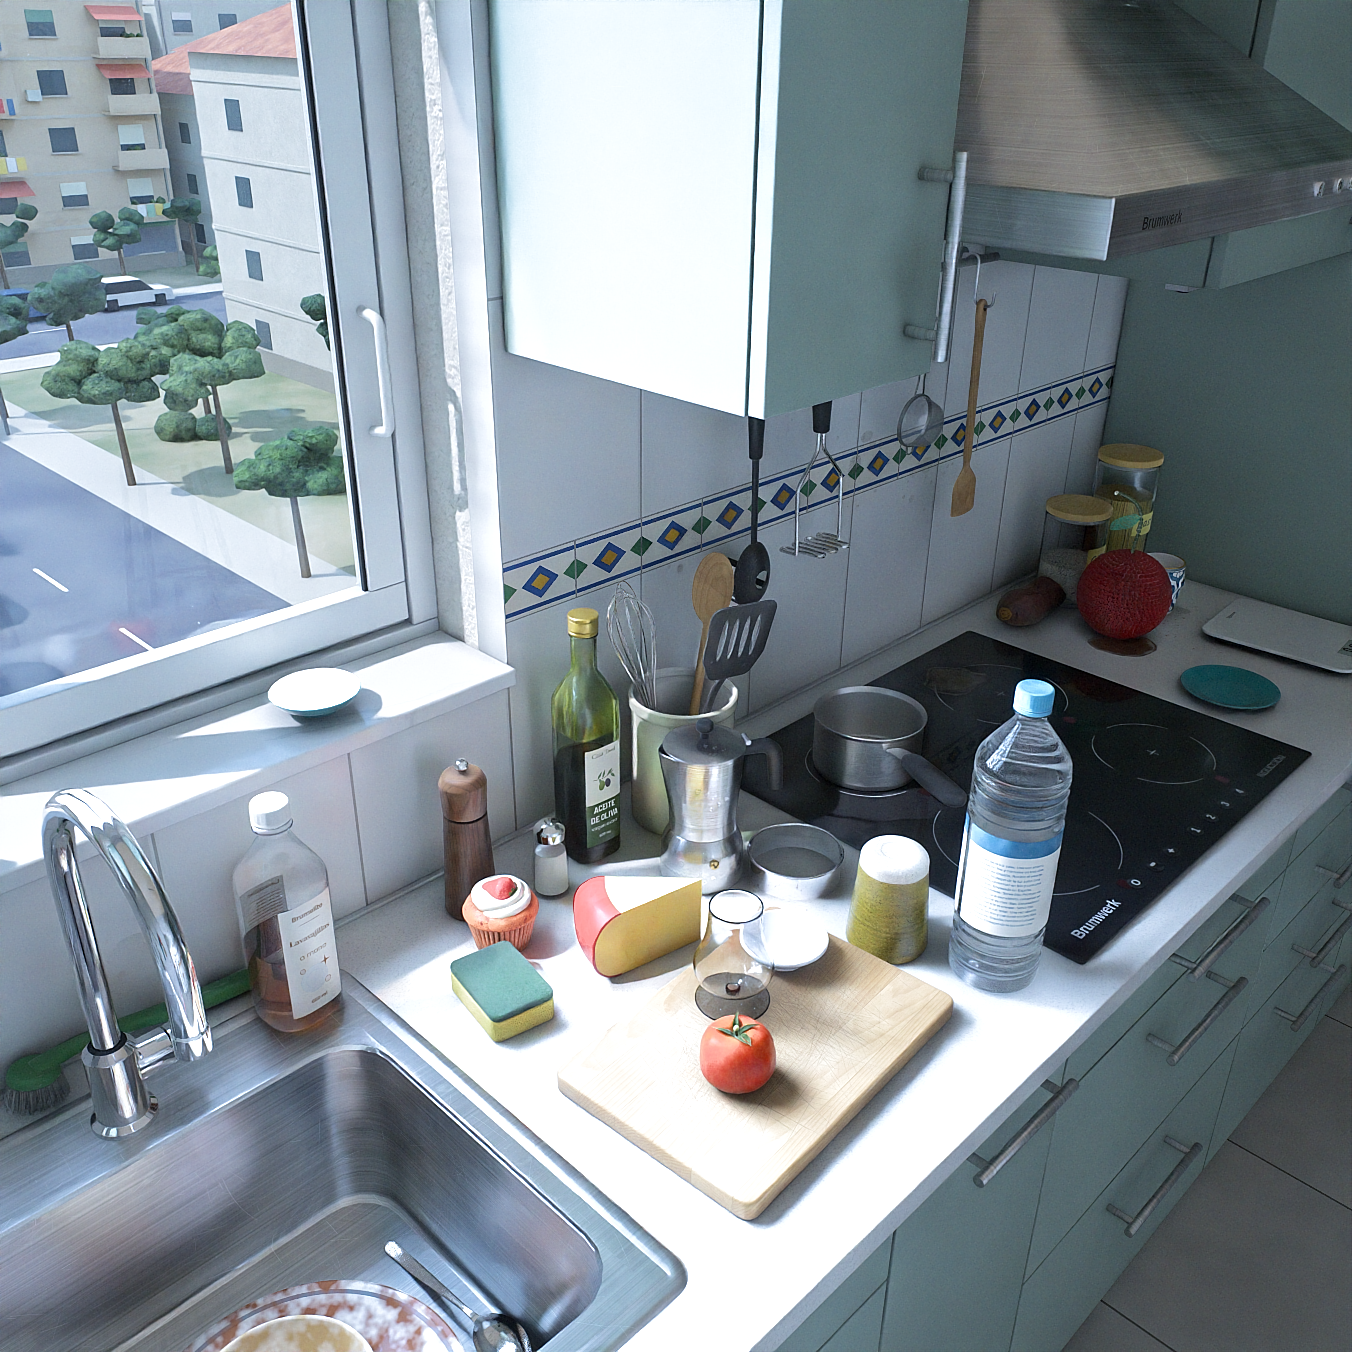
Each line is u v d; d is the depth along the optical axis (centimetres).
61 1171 103.2
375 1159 120.7
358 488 131.2
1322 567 201.2
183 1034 85.2
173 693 123.7
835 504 170.8
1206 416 206.4
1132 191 103.1
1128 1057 148.2
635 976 125.3
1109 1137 153.8
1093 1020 122.1
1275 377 197.0
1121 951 129.6
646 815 146.9
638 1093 109.0
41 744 117.3
